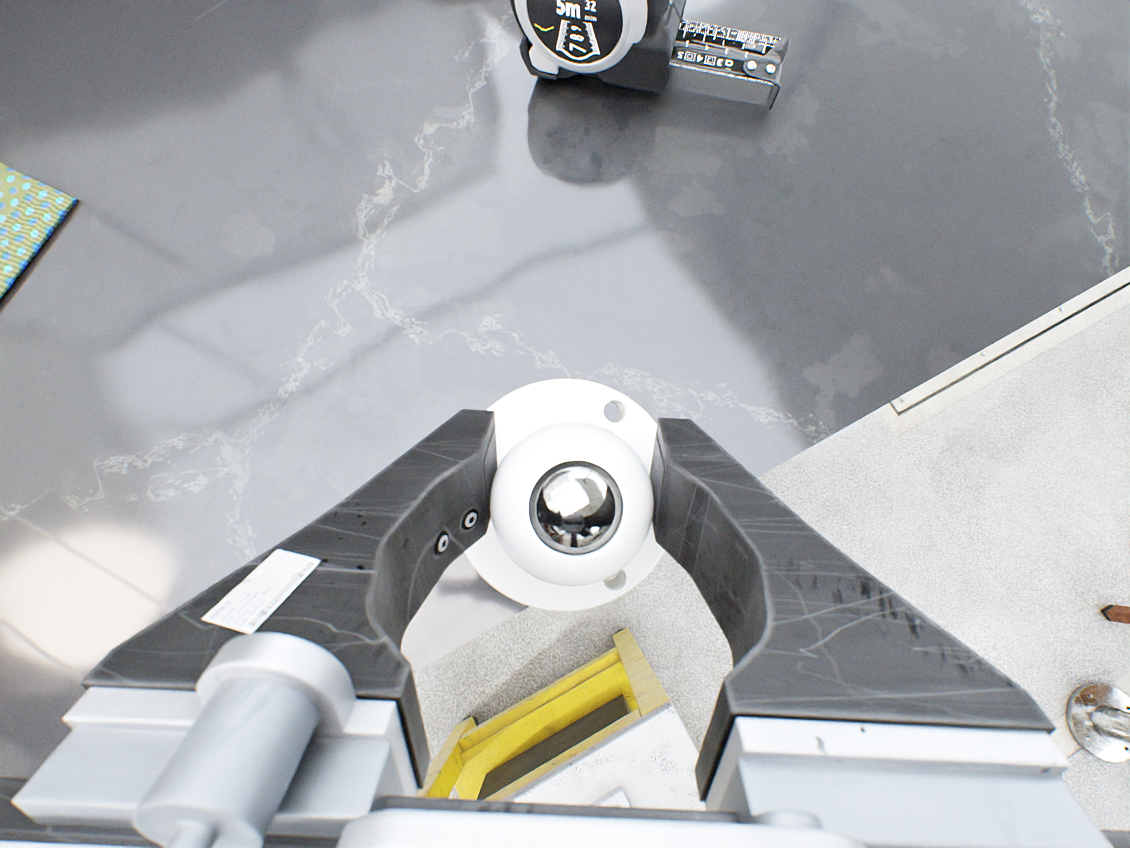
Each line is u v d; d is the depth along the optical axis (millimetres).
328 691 57
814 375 222
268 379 224
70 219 244
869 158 247
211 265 237
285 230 241
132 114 257
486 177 246
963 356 223
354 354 227
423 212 242
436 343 227
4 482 215
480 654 956
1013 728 64
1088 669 940
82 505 213
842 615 78
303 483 214
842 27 265
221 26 269
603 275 234
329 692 58
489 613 201
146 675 65
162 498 213
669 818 61
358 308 232
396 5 271
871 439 1041
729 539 98
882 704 65
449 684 945
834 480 1023
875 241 236
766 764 61
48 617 203
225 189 247
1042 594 970
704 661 950
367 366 225
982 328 226
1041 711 65
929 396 1073
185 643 70
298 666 56
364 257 237
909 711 65
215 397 223
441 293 233
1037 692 932
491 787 712
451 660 955
